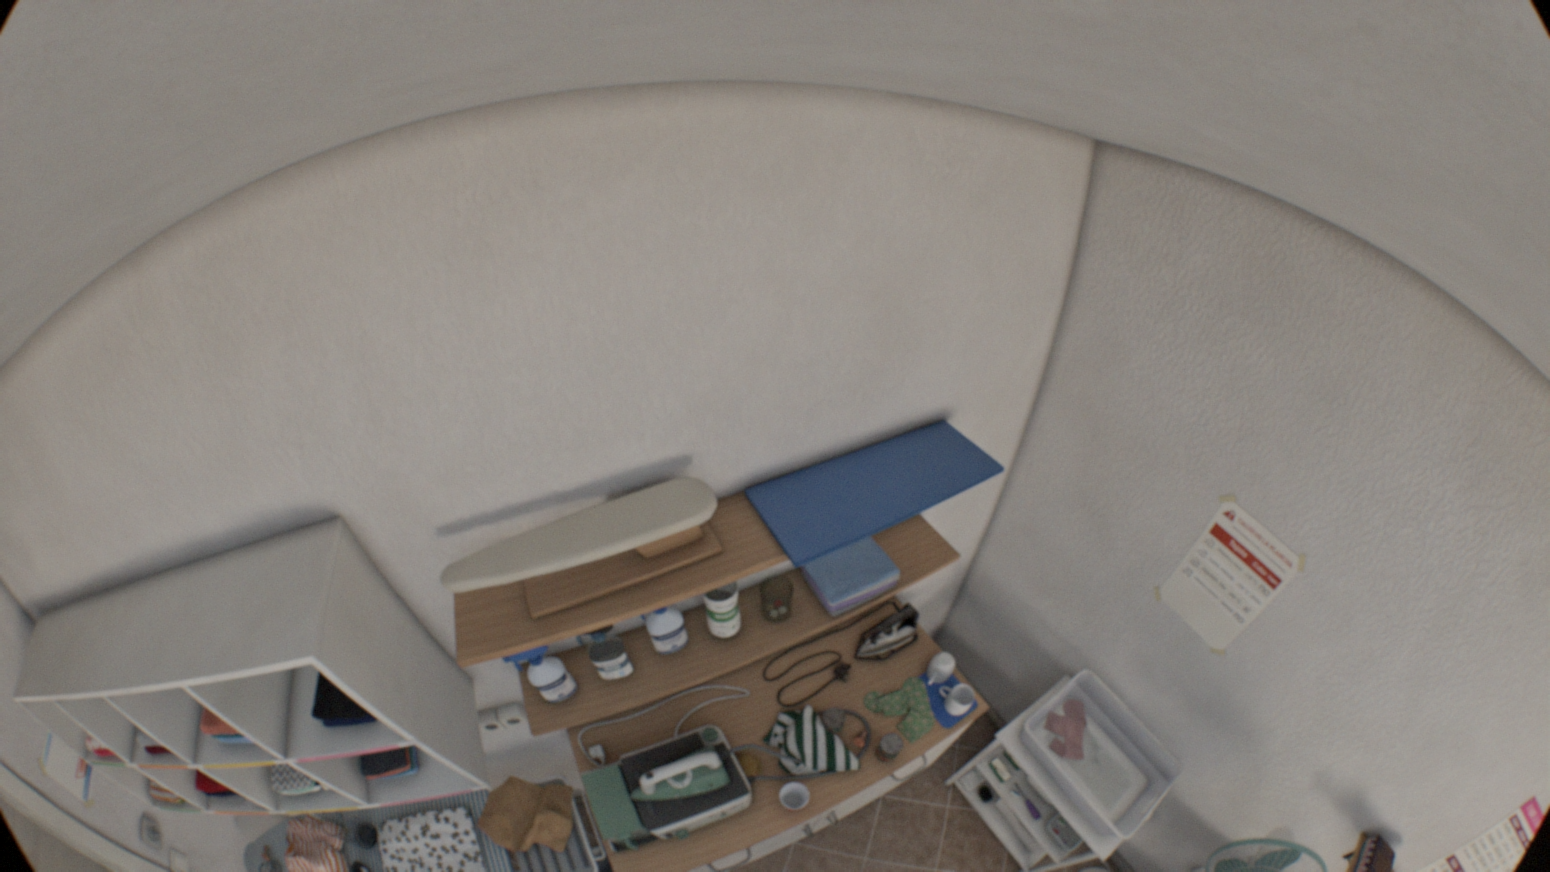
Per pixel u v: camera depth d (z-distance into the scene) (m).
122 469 0.314
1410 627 0.368
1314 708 0.601
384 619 0.663
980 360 1.216
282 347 0.463
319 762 0.544
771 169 0.703
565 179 0.575
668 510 0.827
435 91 0.267
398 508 0.684
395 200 0.470
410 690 0.646
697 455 0.942
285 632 0.423
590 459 0.831
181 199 0.180
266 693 0.491
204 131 0.091
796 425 1.024
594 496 0.877
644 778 0.935
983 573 1.915
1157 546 1.136
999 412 1.403
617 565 0.857
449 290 0.572
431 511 0.721
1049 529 1.537
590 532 0.778
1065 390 1.359
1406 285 0.367
